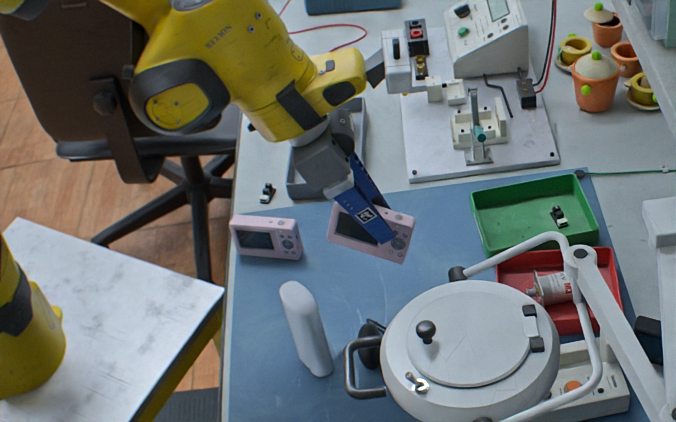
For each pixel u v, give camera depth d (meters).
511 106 1.528
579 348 1.144
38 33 1.764
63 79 1.866
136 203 2.614
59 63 1.831
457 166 1.426
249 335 1.210
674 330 0.743
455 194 1.394
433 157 1.442
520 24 1.538
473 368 0.848
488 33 1.563
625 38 1.682
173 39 0.891
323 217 1.365
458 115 1.476
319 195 1.394
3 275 1.101
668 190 1.397
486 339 0.870
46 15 1.731
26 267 1.359
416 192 1.399
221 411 1.129
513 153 1.445
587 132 1.494
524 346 0.865
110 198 2.633
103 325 1.275
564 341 1.199
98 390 1.193
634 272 1.283
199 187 2.442
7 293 1.114
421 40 1.616
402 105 1.536
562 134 1.491
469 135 1.446
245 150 1.482
